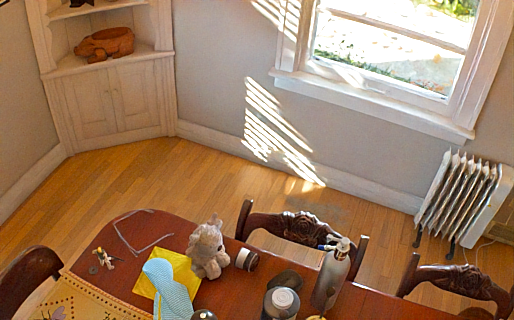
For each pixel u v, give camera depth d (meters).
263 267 1.127
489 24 1.477
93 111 2.347
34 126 2.127
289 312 0.921
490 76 1.596
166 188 2.339
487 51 1.541
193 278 1.084
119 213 2.177
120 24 2.271
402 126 1.992
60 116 2.256
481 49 1.563
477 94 1.687
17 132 2.006
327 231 1.127
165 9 2.060
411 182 2.186
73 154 2.473
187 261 1.122
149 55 2.196
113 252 1.121
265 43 2.011
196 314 0.794
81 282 1.033
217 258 1.087
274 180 2.442
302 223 1.134
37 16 1.804
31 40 1.881
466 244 1.985
